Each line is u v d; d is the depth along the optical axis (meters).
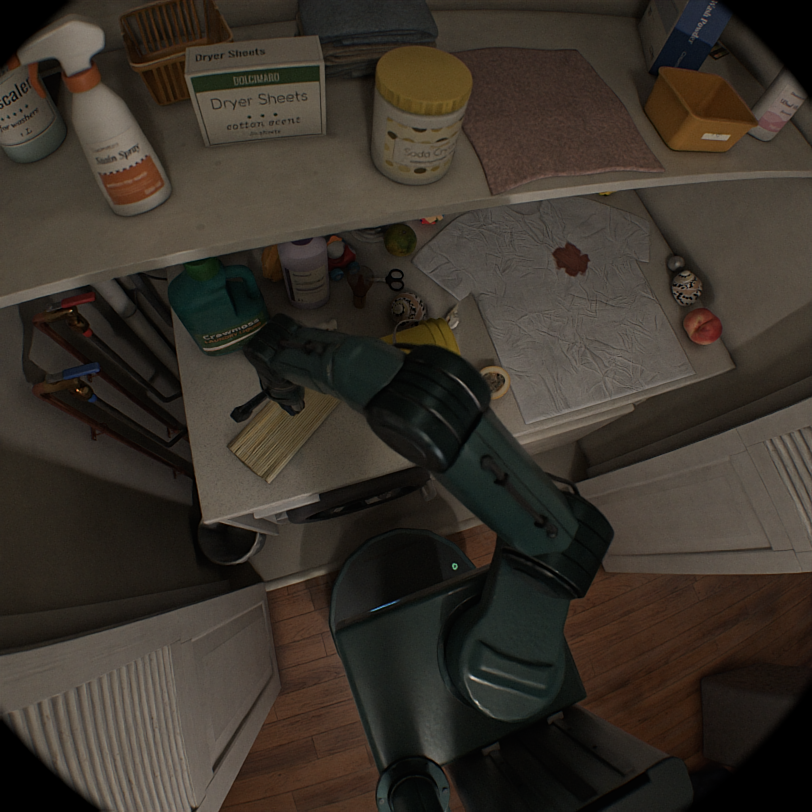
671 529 1.299
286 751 1.417
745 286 1.010
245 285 0.834
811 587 1.788
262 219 0.523
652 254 1.185
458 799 1.408
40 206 0.502
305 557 1.654
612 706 1.562
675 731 1.539
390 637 0.535
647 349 1.068
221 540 1.594
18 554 0.575
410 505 1.760
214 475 0.868
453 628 0.530
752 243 0.960
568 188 0.595
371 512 1.736
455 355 0.372
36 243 0.483
